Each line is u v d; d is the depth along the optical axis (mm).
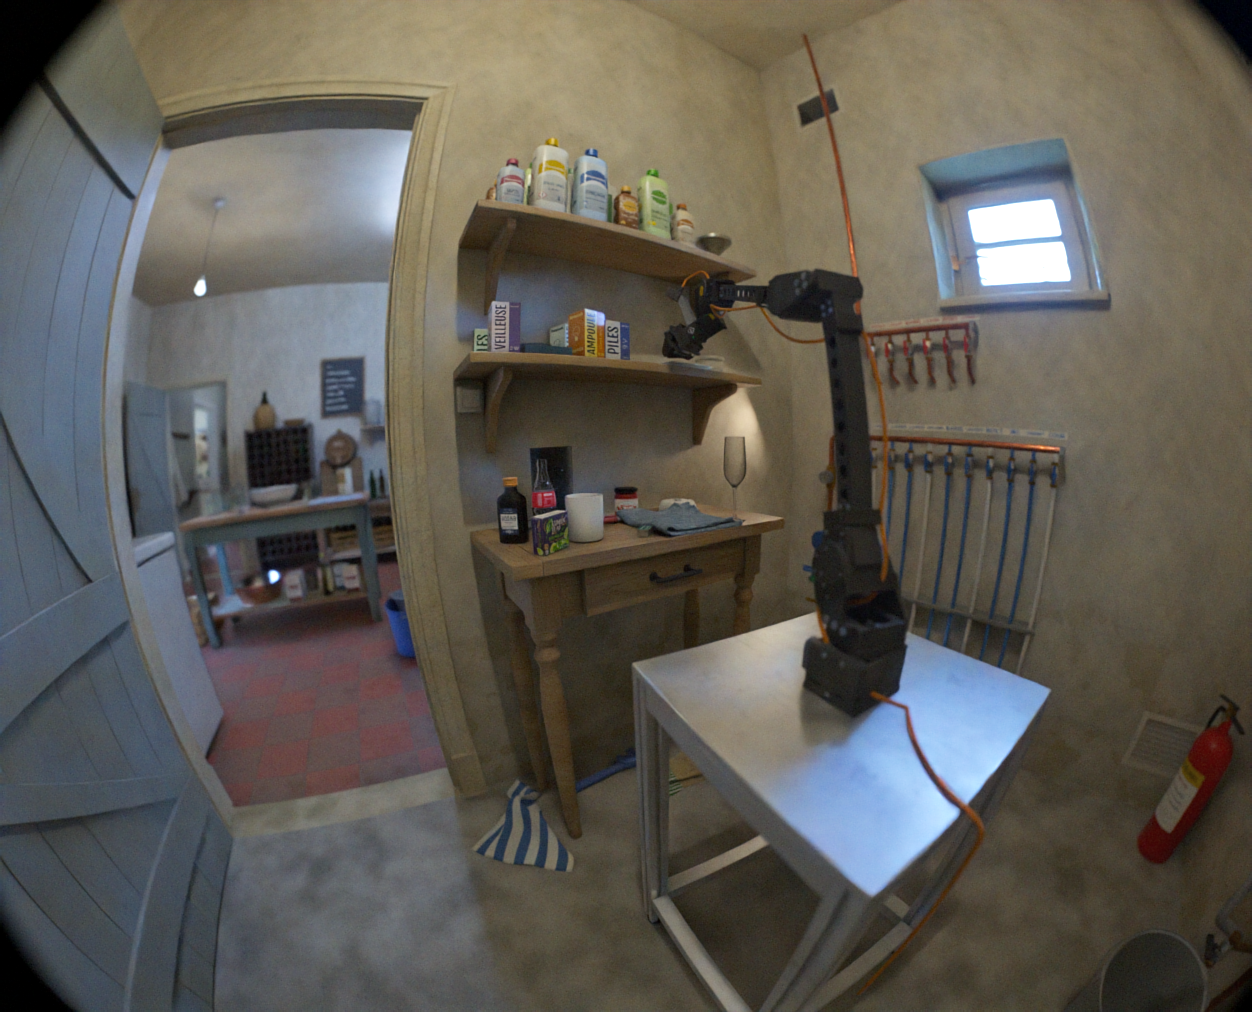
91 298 264
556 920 694
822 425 1570
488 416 961
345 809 912
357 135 1391
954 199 1026
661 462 1334
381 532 3960
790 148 1348
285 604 2006
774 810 306
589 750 1343
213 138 410
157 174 329
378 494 4065
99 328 323
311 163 1457
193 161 842
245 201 1475
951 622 1209
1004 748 312
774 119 1353
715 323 924
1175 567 553
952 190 1029
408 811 971
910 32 675
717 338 1390
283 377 3217
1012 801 823
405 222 764
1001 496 1031
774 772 353
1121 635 702
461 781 1056
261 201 1570
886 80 877
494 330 788
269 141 1085
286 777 960
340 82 508
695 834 973
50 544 236
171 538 956
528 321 1017
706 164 1240
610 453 1226
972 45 533
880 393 445
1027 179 769
